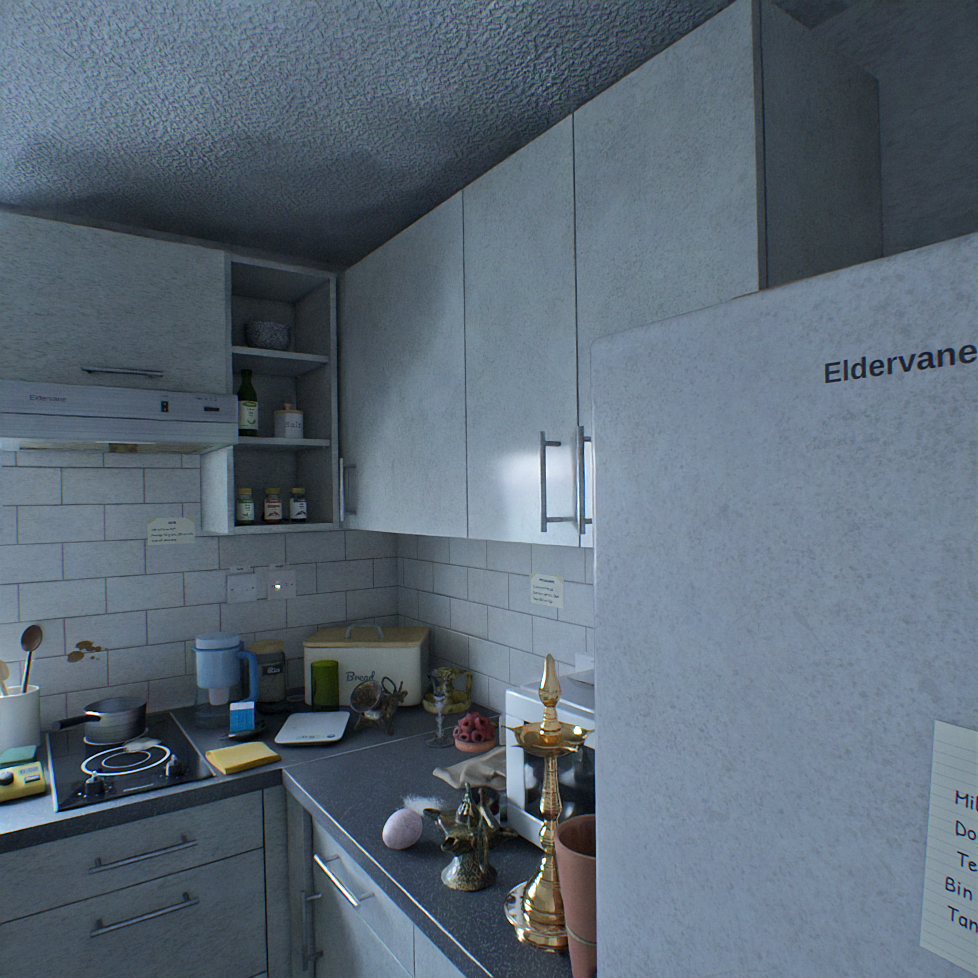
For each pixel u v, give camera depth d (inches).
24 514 67.86
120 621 72.84
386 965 45.86
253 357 71.14
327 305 74.79
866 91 39.22
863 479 16.78
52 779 55.95
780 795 18.73
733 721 19.97
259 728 66.69
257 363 74.34
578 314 43.36
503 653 72.38
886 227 40.13
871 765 16.69
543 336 46.26
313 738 63.66
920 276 15.60
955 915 15.08
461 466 55.00
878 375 16.42
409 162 61.02
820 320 17.61
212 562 78.37
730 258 34.08
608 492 24.08
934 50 37.68
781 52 34.09
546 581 66.22
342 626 87.57
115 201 67.61
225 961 57.33
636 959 23.24
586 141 42.47
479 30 43.55
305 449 79.54
